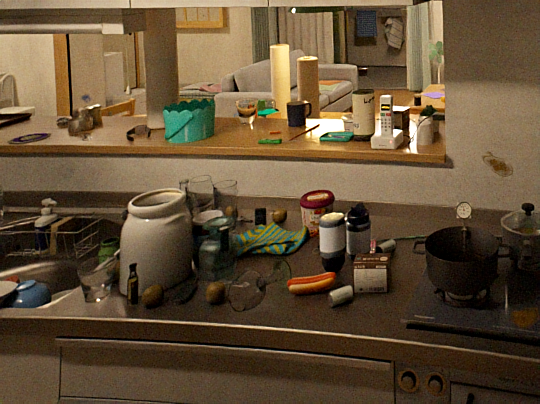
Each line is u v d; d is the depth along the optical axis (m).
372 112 2.254
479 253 1.730
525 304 1.601
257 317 1.612
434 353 1.463
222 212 1.936
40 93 6.082
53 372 1.729
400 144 2.210
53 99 6.057
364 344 1.502
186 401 1.648
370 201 2.169
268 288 1.741
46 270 2.354
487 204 2.081
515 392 1.451
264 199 2.262
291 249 1.929
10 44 6.113
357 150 2.158
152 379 1.667
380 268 1.680
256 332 1.565
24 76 6.106
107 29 2.014
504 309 1.581
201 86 8.150
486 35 2.040
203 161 2.319
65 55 5.671
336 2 1.759
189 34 8.804
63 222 2.293
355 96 2.241
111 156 2.403
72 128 2.591
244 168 2.283
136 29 2.056
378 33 10.011
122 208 2.369
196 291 1.754
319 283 1.695
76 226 2.369
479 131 2.070
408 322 1.548
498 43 2.033
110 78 6.221
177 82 2.603
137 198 1.836
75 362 1.714
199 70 8.809
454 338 1.492
